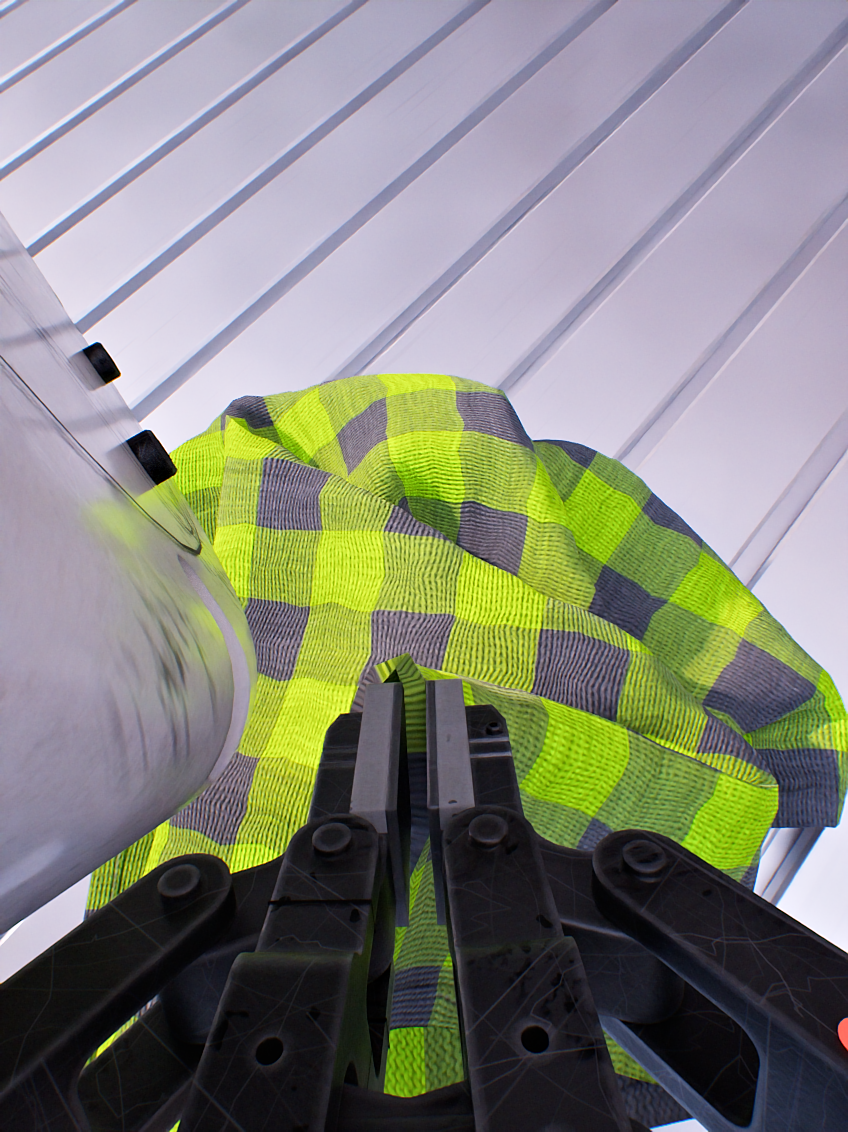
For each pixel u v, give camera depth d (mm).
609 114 348
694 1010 89
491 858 89
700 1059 84
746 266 303
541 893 84
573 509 244
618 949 84
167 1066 88
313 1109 59
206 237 332
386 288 312
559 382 286
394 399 245
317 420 264
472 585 203
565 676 189
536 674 189
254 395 294
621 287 303
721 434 272
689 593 226
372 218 330
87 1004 75
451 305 306
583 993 67
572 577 211
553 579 214
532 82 359
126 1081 87
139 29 400
